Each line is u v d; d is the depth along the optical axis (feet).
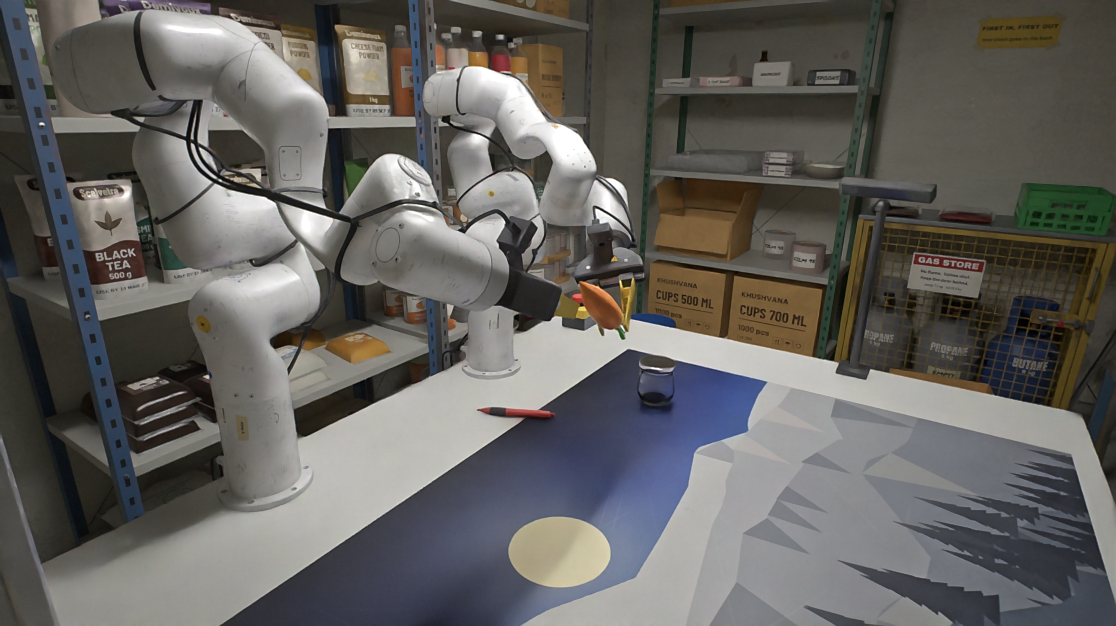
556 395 3.830
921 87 9.112
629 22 11.376
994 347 8.679
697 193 11.282
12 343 4.958
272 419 2.669
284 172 2.061
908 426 3.483
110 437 4.339
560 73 8.709
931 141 9.212
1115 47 7.852
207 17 2.050
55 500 5.414
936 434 3.399
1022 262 8.961
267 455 2.692
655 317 10.661
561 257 9.303
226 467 2.739
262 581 2.298
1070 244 7.583
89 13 3.882
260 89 2.007
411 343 6.961
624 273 3.084
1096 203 7.418
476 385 3.957
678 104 11.247
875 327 9.337
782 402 3.755
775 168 9.221
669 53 11.102
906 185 3.716
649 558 2.428
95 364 4.177
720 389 3.922
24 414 5.111
